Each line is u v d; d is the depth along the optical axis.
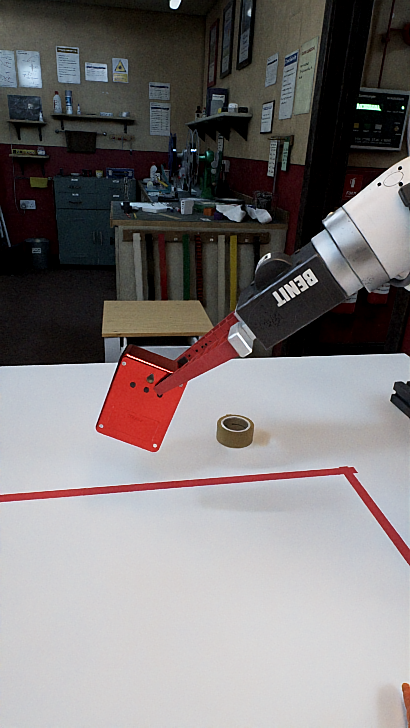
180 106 4.803
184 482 0.613
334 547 0.524
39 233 5.087
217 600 0.455
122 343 1.980
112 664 0.394
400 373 0.959
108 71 4.577
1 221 4.977
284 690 0.382
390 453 0.697
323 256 0.401
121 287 2.478
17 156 4.532
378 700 0.378
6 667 0.388
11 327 3.405
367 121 2.380
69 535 0.521
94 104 4.672
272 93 2.685
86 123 4.729
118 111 4.731
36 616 0.431
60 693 0.372
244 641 0.418
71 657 0.398
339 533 0.544
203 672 0.392
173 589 0.464
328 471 0.649
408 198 0.356
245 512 0.568
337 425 0.762
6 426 0.713
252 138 3.097
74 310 3.817
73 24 4.379
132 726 0.353
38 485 0.594
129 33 4.477
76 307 3.888
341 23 1.930
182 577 0.478
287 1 2.421
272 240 2.505
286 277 0.409
